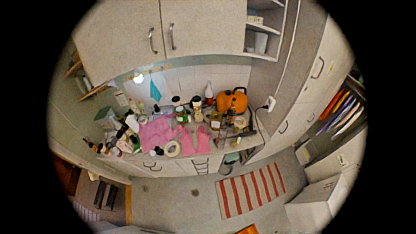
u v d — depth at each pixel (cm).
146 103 95.4
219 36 36.5
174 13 24.2
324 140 97.1
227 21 30.3
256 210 87.6
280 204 84.3
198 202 104.4
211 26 32.1
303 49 26.3
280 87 55.0
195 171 105.8
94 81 32.1
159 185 117.9
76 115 39.8
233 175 132.2
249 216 82.8
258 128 72.9
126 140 63.0
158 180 123.5
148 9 19.0
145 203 92.4
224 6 24.0
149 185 115.1
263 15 37.9
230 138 75.8
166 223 75.8
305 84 34.0
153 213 83.6
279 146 110.7
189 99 103.9
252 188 113.5
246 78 94.6
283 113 56.5
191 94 99.8
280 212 74.6
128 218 65.1
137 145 69.3
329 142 84.4
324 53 18.3
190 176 132.6
